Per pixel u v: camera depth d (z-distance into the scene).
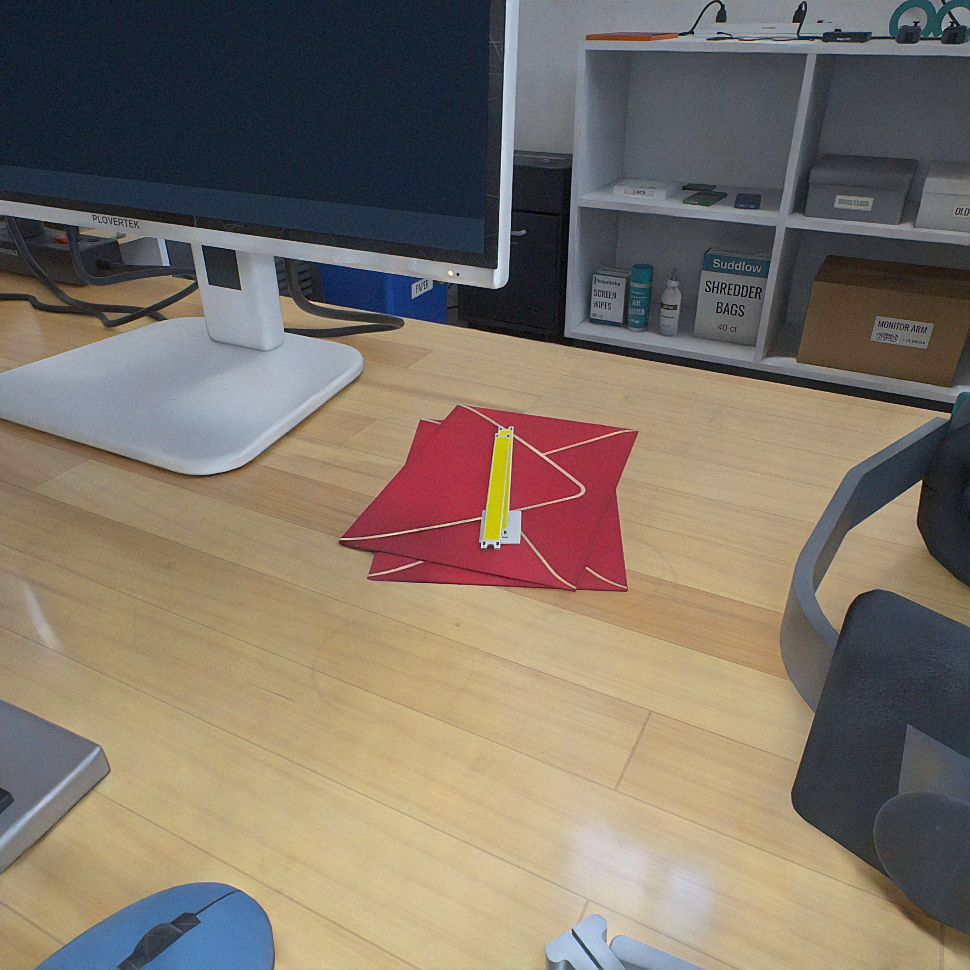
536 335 2.780
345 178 0.411
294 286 0.494
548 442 0.505
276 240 0.449
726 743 0.301
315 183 0.420
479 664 0.338
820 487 0.461
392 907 0.247
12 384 0.559
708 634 0.353
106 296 0.772
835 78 2.247
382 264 0.423
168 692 0.325
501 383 0.590
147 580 0.388
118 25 0.438
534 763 0.294
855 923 0.242
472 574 0.390
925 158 2.236
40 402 0.534
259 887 0.253
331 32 0.382
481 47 0.353
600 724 0.309
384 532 0.418
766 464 0.484
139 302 0.756
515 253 2.613
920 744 0.218
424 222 0.400
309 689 0.326
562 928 0.241
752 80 2.343
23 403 0.532
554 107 2.662
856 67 2.213
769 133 2.385
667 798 0.280
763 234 2.522
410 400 0.565
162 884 0.254
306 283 2.510
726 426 0.528
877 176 2.005
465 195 0.384
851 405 0.555
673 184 2.390
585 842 0.266
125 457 0.495
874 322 2.173
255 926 0.225
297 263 2.446
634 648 0.346
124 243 1.984
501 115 0.362
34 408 0.526
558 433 0.516
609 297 2.549
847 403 0.558
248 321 0.599
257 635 0.354
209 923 0.219
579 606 0.370
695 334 2.495
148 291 0.785
